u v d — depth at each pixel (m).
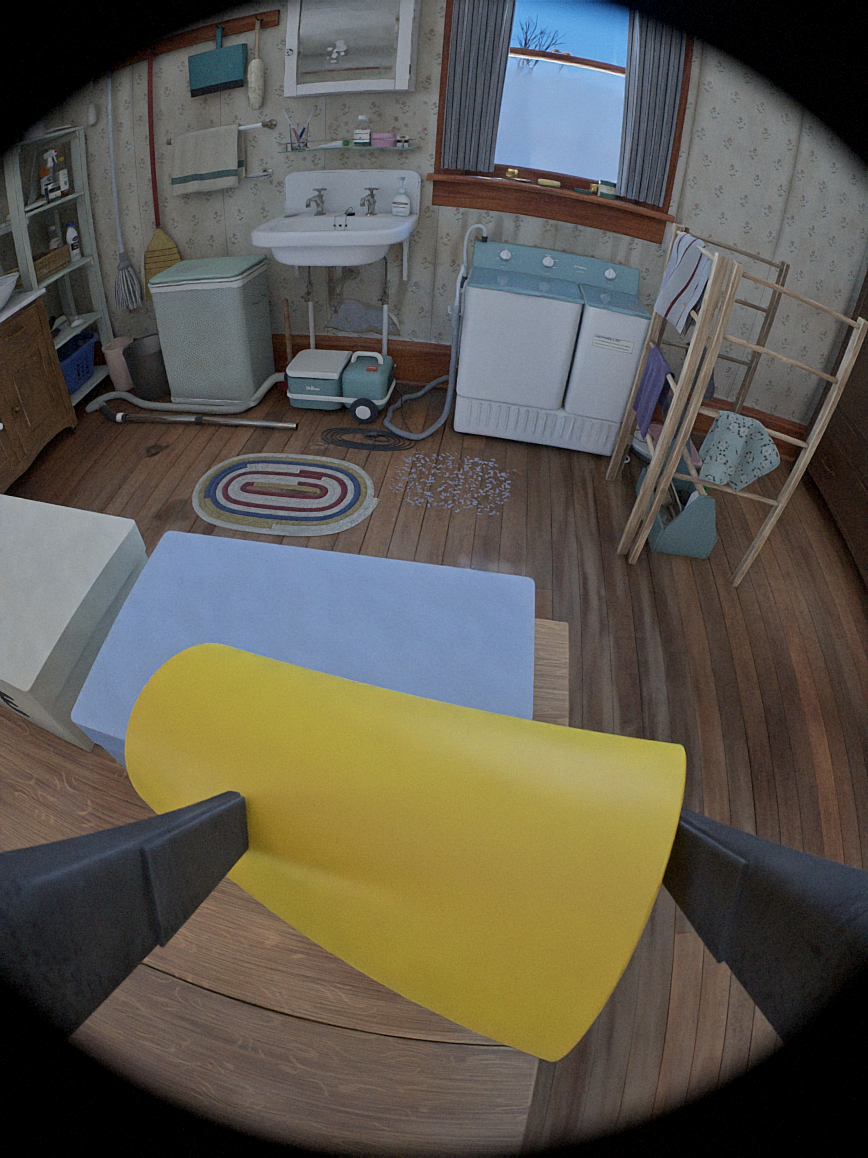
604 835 0.079
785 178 1.254
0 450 1.531
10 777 0.353
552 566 1.608
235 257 1.809
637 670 1.364
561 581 1.566
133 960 0.051
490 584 0.398
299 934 0.313
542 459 1.974
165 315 1.795
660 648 1.416
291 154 1.555
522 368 1.768
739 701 1.297
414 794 0.094
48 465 1.856
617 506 1.821
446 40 1.132
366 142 1.453
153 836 0.065
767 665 1.380
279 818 0.098
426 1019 0.273
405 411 2.145
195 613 0.363
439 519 1.715
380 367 1.971
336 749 0.105
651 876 0.071
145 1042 0.224
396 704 0.119
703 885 0.066
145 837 0.063
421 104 1.370
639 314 1.532
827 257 1.434
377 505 1.744
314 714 0.115
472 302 1.613
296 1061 0.239
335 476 1.827
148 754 0.120
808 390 1.922
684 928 0.885
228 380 2.007
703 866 0.067
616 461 1.850
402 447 1.965
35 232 1.644
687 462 1.631
